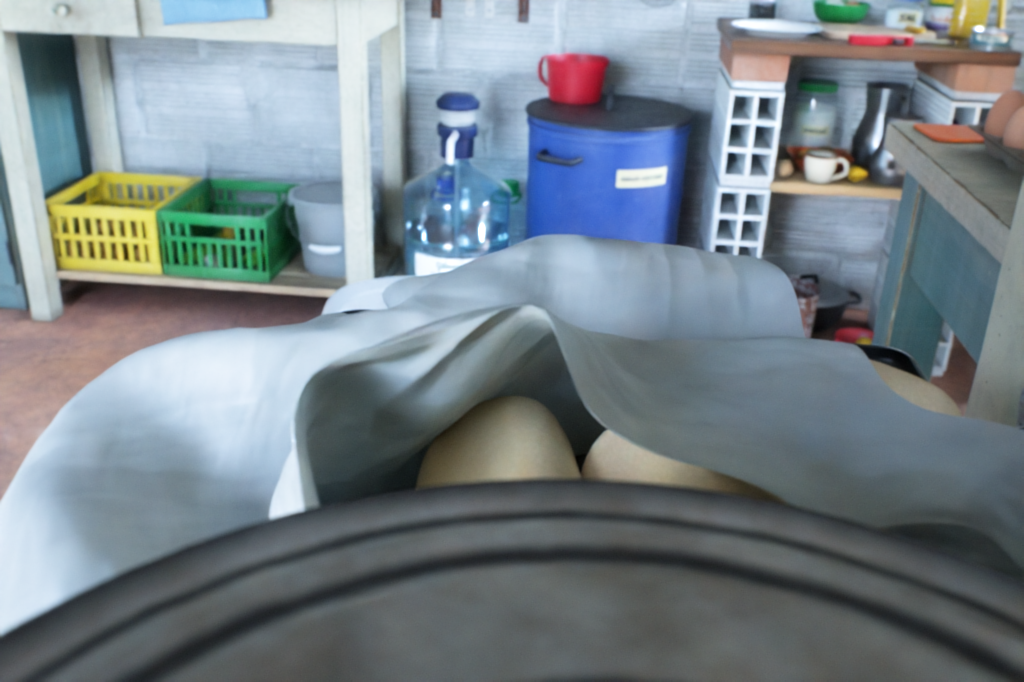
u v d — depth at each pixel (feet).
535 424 1.097
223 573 0.580
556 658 0.500
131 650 0.509
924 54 6.891
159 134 9.229
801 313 7.839
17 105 7.579
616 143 7.309
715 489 0.963
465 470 1.066
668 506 0.657
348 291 5.101
